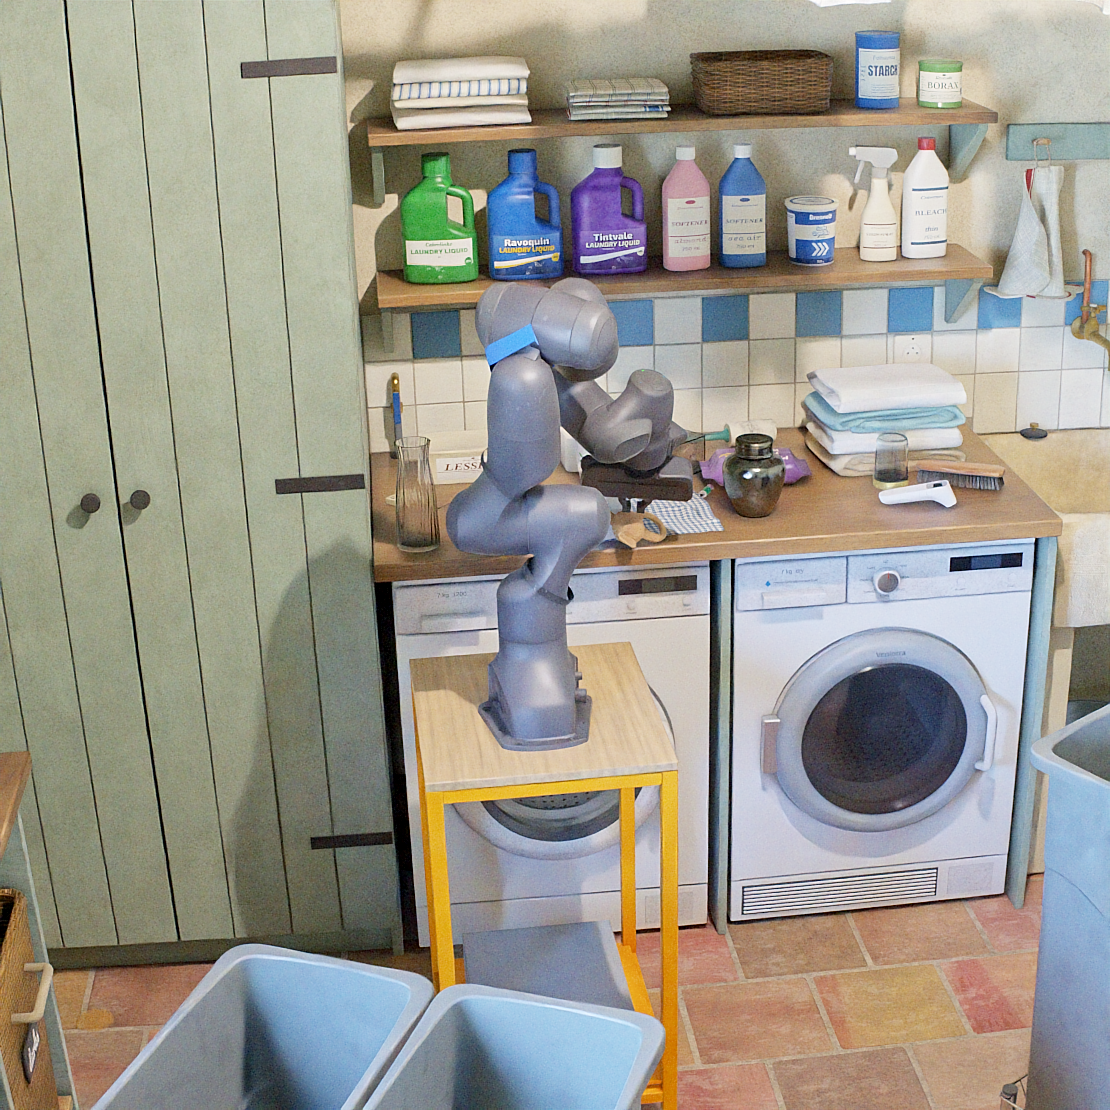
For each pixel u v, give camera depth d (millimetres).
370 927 3605
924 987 3493
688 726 3529
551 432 2697
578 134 3418
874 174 3601
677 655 3468
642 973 3582
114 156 2987
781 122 3447
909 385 3605
